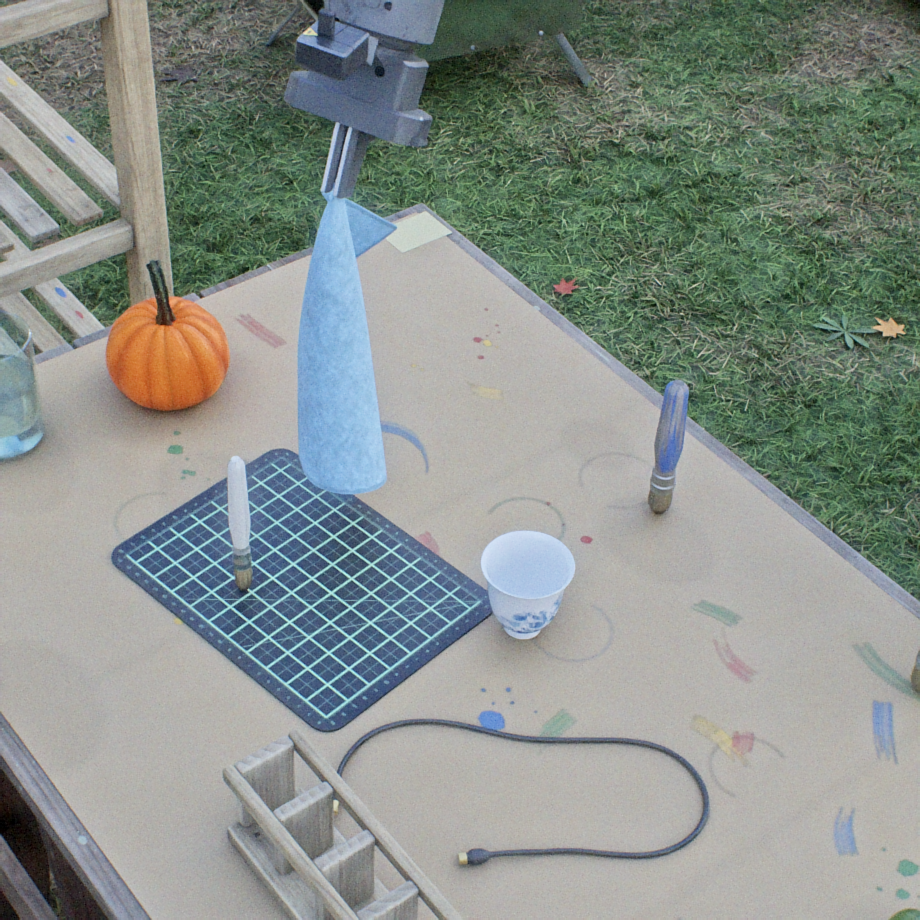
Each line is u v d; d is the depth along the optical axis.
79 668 1.556
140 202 2.060
